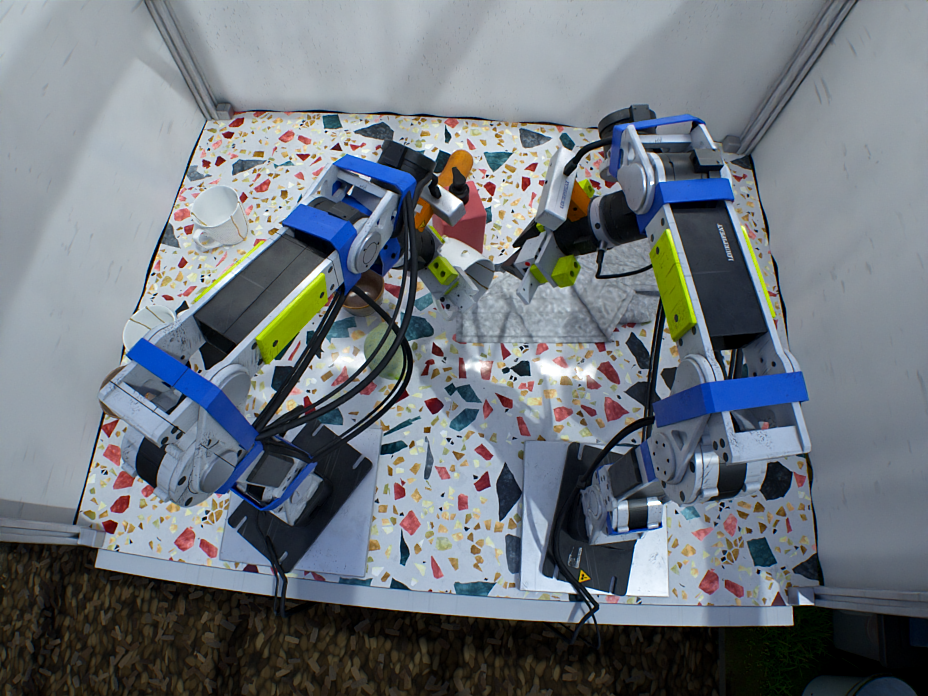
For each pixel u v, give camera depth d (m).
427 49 0.920
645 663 1.374
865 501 0.655
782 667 1.343
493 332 0.878
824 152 0.795
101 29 0.716
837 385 0.745
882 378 0.648
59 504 0.723
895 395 0.620
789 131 0.900
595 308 0.858
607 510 0.579
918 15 0.570
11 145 0.587
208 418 0.361
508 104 1.022
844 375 0.731
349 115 1.073
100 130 0.750
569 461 0.776
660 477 0.421
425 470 0.795
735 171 1.024
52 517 0.709
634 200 0.430
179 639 1.390
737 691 1.337
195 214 0.873
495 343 0.875
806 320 0.831
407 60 0.942
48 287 0.684
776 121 0.943
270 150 1.037
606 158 0.519
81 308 0.759
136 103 0.833
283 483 0.569
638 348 0.872
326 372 0.854
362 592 0.730
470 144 1.041
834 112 0.763
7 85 0.563
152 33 0.840
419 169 0.518
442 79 0.979
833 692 1.199
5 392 0.616
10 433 0.625
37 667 1.338
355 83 1.001
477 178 1.008
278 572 0.707
